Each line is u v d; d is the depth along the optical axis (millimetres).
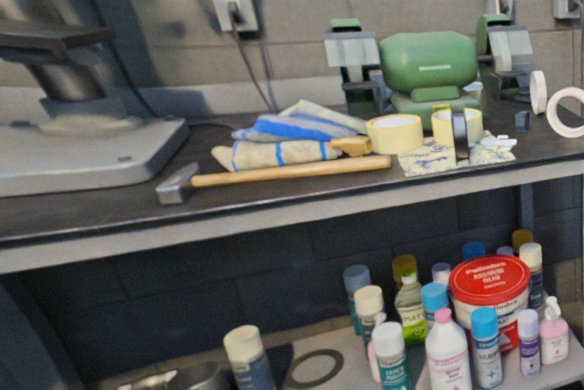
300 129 928
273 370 1332
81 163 834
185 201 782
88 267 1270
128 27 1138
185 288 1362
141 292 1327
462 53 1083
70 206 775
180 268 1340
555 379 1290
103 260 1274
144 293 1331
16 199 799
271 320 1483
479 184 930
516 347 1386
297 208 817
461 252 1656
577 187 1750
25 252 714
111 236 735
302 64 1283
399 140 968
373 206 865
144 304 1340
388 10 1318
